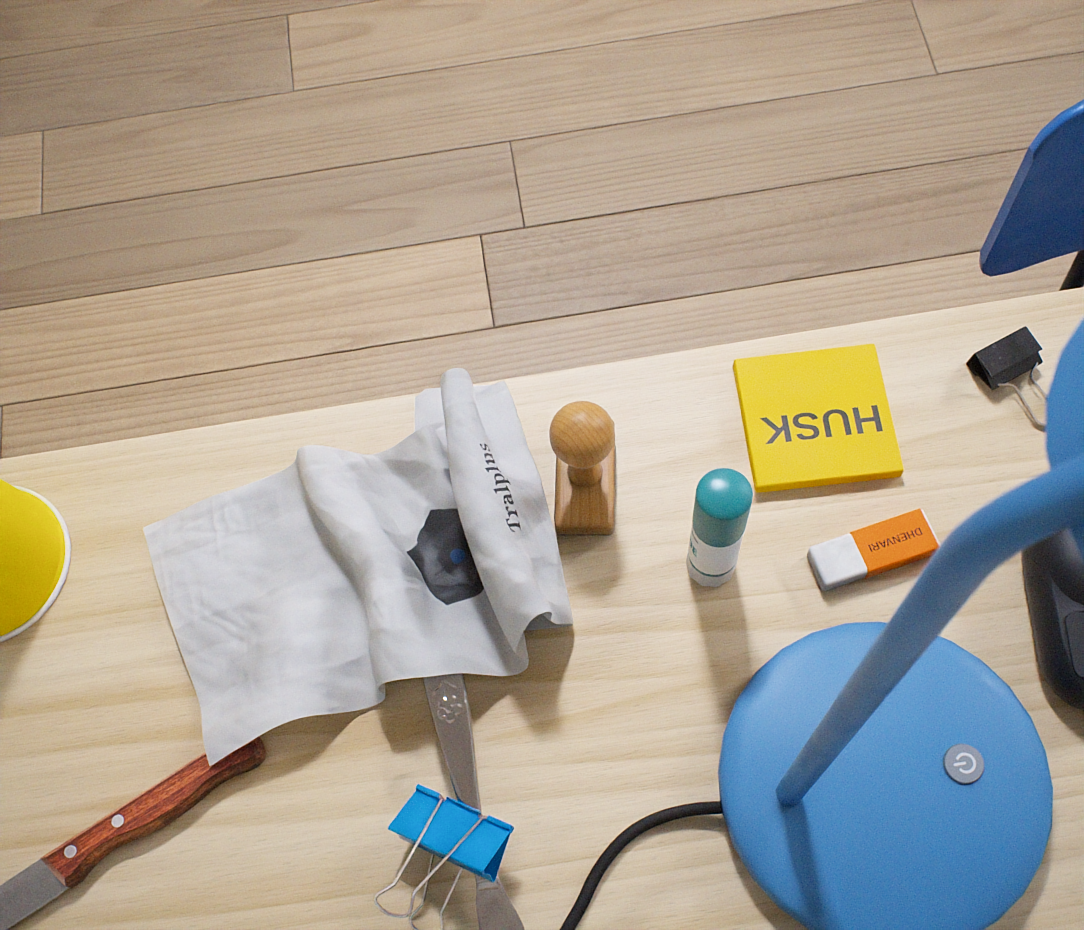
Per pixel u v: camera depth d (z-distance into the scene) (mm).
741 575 627
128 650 627
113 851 588
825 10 1718
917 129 1631
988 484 640
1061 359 260
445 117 1677
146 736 609
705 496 541
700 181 1615
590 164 1634
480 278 1573
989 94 1648
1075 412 248
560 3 1746
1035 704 595
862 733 572
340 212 1624
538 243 1590
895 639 318
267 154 1667
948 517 634
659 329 1531
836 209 1588
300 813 591
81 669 624
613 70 1694
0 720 616
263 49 1739
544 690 609
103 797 599
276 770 600
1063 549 590
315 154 1663
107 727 612
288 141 1674
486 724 604
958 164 1606
